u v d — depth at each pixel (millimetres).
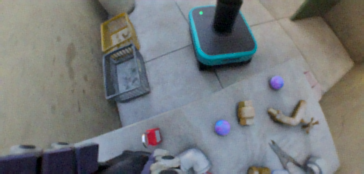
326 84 847
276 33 1049
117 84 987
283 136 252
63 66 499
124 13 1023
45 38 401
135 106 939
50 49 427
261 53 992
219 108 289
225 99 294
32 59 321
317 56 941
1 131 158
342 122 353
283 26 1073
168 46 1077
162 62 1033
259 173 208
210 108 291
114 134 288
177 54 1044
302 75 293
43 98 341
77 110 516
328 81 853
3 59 200
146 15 1229
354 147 207
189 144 270
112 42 1151
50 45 430
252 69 955
